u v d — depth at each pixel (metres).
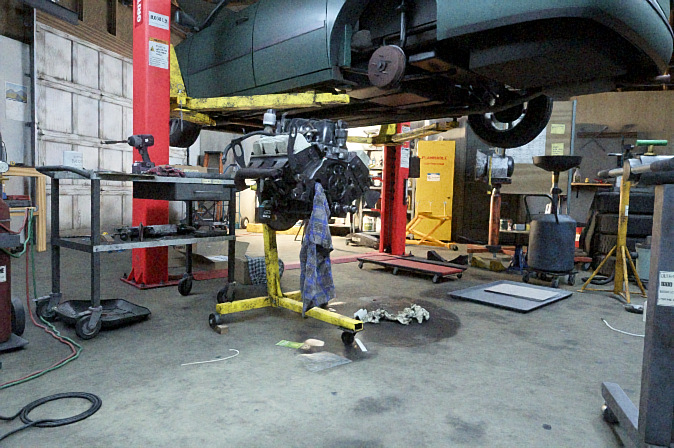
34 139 5.522
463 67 3.063
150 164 2.776
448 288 3.761
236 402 1.641
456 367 2.041
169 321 2.598
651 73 3.038
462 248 6.630
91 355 2.047
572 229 3.915
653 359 1.202
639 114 6.854
